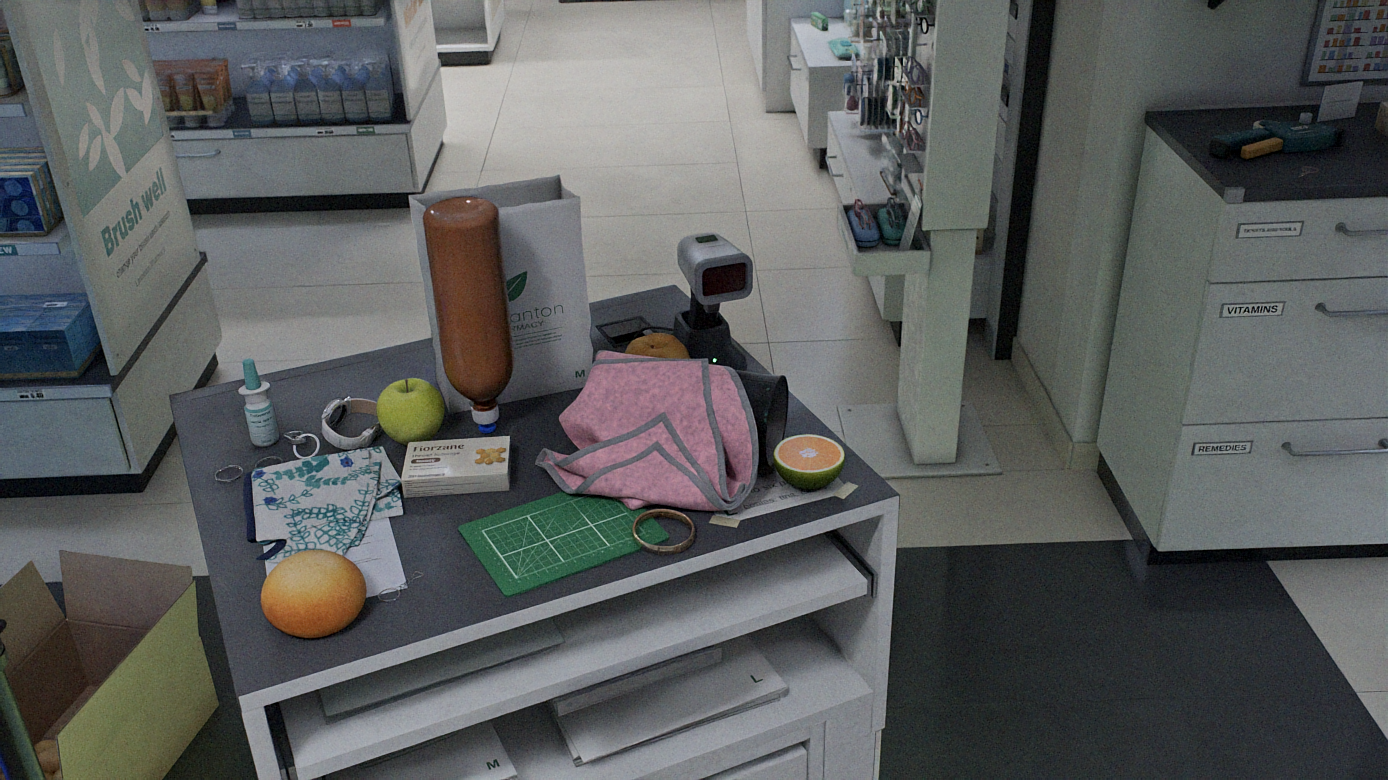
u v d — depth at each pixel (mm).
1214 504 2707
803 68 4988
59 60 2813
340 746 1228
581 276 1521
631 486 1350
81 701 2565
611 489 1353
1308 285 2457
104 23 3046
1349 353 2534
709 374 1402
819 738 1503
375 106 4557
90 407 3026
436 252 1360
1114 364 2987
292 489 1384
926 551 2919
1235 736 2420
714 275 1494
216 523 1364
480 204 1382
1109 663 2594
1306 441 2635
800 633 1596
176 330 3402
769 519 1345
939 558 2896
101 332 2979
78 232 2867
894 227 3015
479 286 1376
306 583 1185
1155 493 2763
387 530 1344
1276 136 2503
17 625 2411
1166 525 2730
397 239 4516
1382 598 2748
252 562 1304
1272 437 2627
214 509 1386
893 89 3731
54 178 2793
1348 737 2413
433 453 1426
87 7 2961
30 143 3058
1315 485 2690
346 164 4625
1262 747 2395
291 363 3757
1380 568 2833
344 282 4223
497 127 5523
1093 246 2950
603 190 4869
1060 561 2877
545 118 5612
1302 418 2607
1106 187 2851
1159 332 2707
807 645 1577
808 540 1486
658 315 1754
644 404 1398
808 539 1487
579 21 7001
